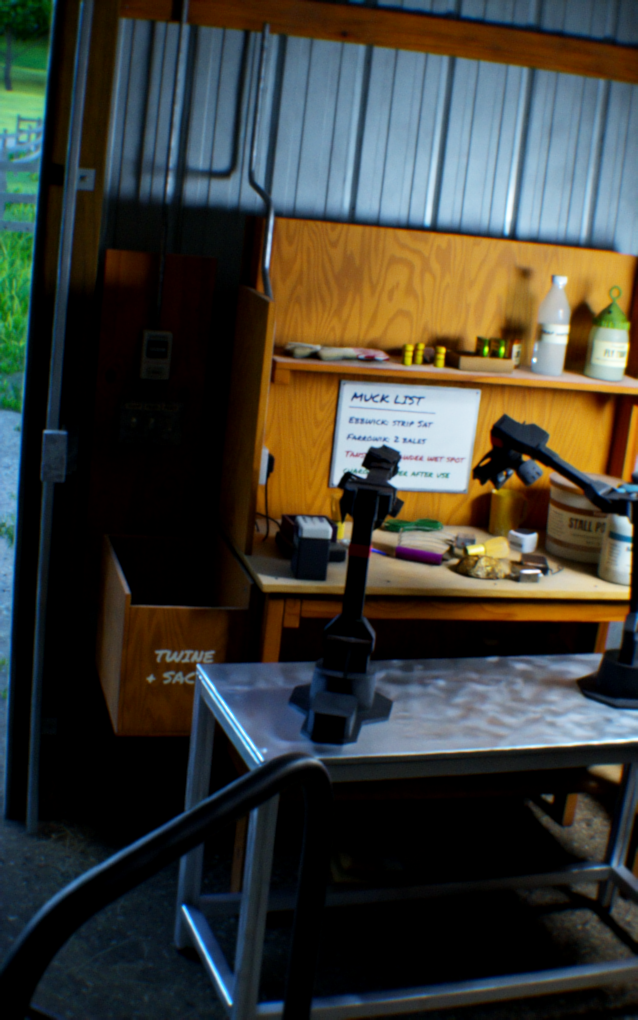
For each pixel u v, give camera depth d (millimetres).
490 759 2729
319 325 3518
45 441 3322
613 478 3633
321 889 1356
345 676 2785
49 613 3564
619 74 3682
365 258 3499
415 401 3625
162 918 3300
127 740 3926
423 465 3677
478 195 3724
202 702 2987
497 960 3261
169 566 3562
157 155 3498
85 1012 2888
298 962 1375
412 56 3581
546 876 3420
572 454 3779
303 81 3536
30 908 3271
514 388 3688
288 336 3507
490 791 3394
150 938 3205
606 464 3812
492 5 3591
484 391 3670
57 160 3269
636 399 3588
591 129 3749
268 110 3552
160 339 3497
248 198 3582
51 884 3392
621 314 3552
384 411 3612
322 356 3342
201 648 3158
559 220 3801
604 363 3556
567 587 3299
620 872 3453
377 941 3300
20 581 3525
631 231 3854
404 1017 2997
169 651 3141
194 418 3624
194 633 3144
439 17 3569
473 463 3717
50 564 3530
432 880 3336
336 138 3592
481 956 3273
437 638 3830
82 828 3696
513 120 3690
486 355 3490
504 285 3605
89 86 3240
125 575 3541
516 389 3690
